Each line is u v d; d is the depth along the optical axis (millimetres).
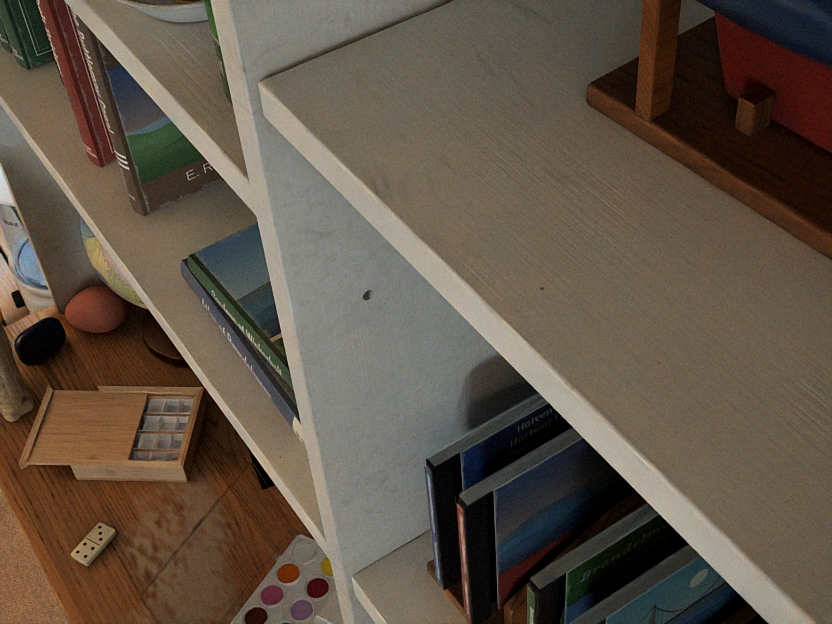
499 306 397
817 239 401
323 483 697
